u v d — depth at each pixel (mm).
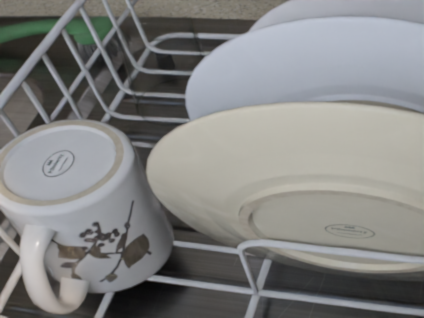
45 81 584
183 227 463
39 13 666
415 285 413
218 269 440
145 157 515
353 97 302
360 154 252
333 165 260
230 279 434
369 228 303
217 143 272
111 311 429
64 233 350
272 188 284
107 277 392
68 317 426
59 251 366
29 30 587
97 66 588
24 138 371
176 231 465
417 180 257
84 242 359
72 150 362
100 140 365
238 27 600
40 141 371
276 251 344
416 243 308
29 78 592
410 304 402
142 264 397
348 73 293
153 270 409
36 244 342
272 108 245
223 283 429
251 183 285
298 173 269
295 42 288
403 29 267
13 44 631
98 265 380
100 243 363
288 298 392
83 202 335
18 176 355
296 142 256
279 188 282
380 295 412
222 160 281
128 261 387
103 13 649
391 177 258
